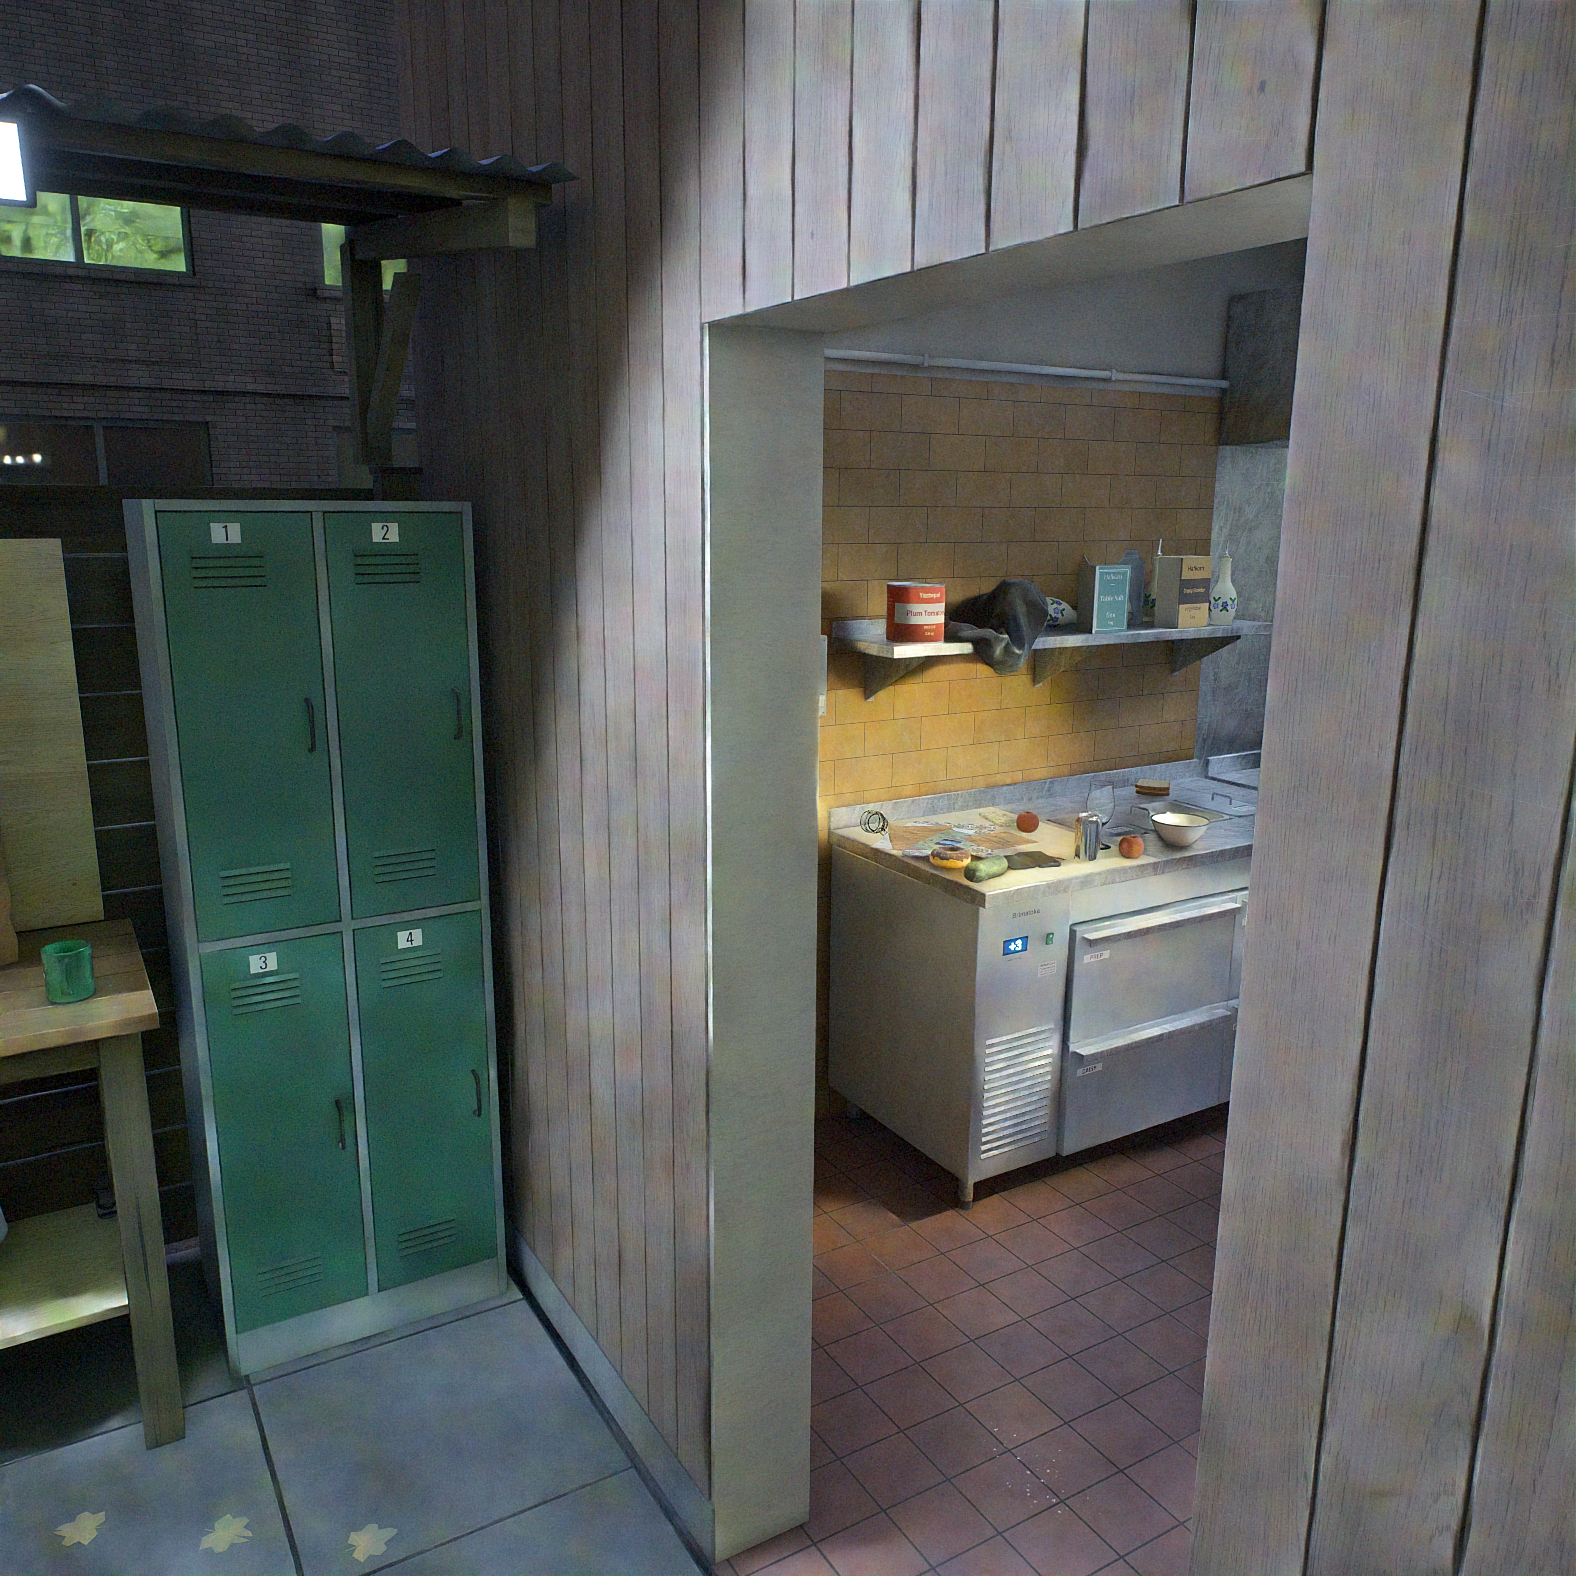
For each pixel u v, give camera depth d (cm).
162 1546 224.0
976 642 337.9
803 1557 223.3
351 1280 276.1
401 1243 280.4
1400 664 92.5
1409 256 88.6
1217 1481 116.6
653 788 207.9
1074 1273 306.5
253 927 251.3
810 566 193.1
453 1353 275.4
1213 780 437.3
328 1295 274.0
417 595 255.3
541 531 239.3
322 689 249.4
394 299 257.3
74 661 265.7
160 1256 240.4
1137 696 416.3
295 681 246.5
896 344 344.7
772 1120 209.6
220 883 246.3
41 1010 229.1
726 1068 202.9
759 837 197.7
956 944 316.1
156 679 239.6
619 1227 243.0
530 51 219.3
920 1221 328.2
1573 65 78.4
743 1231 210.9
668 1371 229.3
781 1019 206.6
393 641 254.6
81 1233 269.2
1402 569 91.6
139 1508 232.4
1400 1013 95.5
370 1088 270.0
